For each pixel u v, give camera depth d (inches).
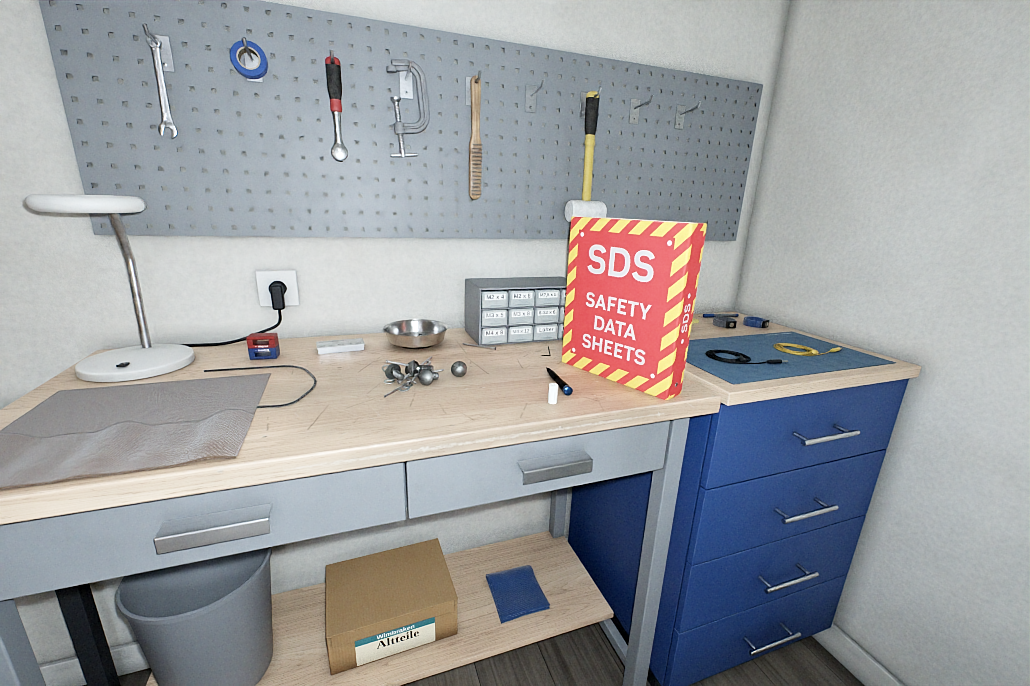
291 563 50.47
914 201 41.75
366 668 41.56
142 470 21.75
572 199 48.75
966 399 39.20
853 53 45.74
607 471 33.28
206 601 42.78
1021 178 35.06
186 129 35.79
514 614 47.36
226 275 40.22
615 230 32.69
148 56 33.79
